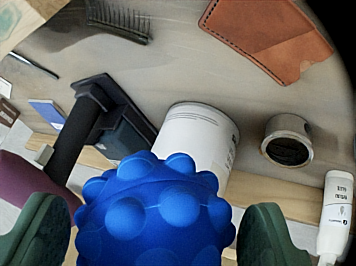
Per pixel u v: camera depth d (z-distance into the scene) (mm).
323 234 173
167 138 258
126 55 244
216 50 177
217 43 170
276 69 146
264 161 286
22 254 57
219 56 182
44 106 472
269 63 145
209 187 81
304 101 158
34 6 131
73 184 544
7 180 234
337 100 124
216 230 70
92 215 80
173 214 65
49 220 74
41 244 62
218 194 231
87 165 533
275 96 181
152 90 283
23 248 59
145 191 73
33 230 65
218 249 71
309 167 229
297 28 96
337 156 174
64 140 295
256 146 269
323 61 108
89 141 336
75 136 299
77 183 539
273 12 100
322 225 181
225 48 169
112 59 261
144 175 78
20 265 54
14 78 425
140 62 245
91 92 305
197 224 67
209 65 199
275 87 171
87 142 338
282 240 51
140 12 178
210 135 238
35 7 132
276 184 297
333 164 189
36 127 674
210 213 70
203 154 231
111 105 349
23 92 473
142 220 67
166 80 253
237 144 271
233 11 121
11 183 236
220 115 247
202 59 197
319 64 113
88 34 235
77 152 304
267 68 153
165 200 67
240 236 79
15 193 242
